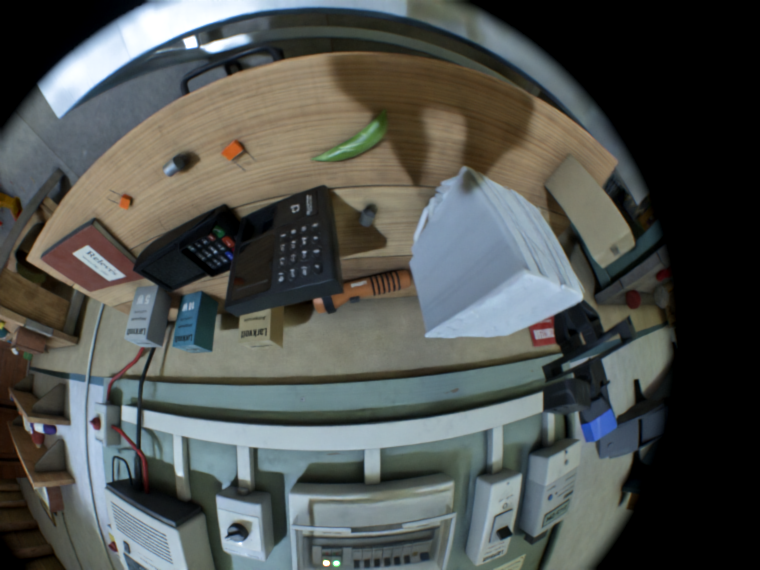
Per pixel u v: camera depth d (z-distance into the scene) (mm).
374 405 378
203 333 392
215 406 431
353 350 436
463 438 321
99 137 352
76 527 371
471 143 112
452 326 162
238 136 129
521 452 273
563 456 184
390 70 69
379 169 167
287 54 280
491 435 295
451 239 141
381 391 383
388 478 329
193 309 385
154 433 436
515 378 326
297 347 460
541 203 140
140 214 190
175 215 207
